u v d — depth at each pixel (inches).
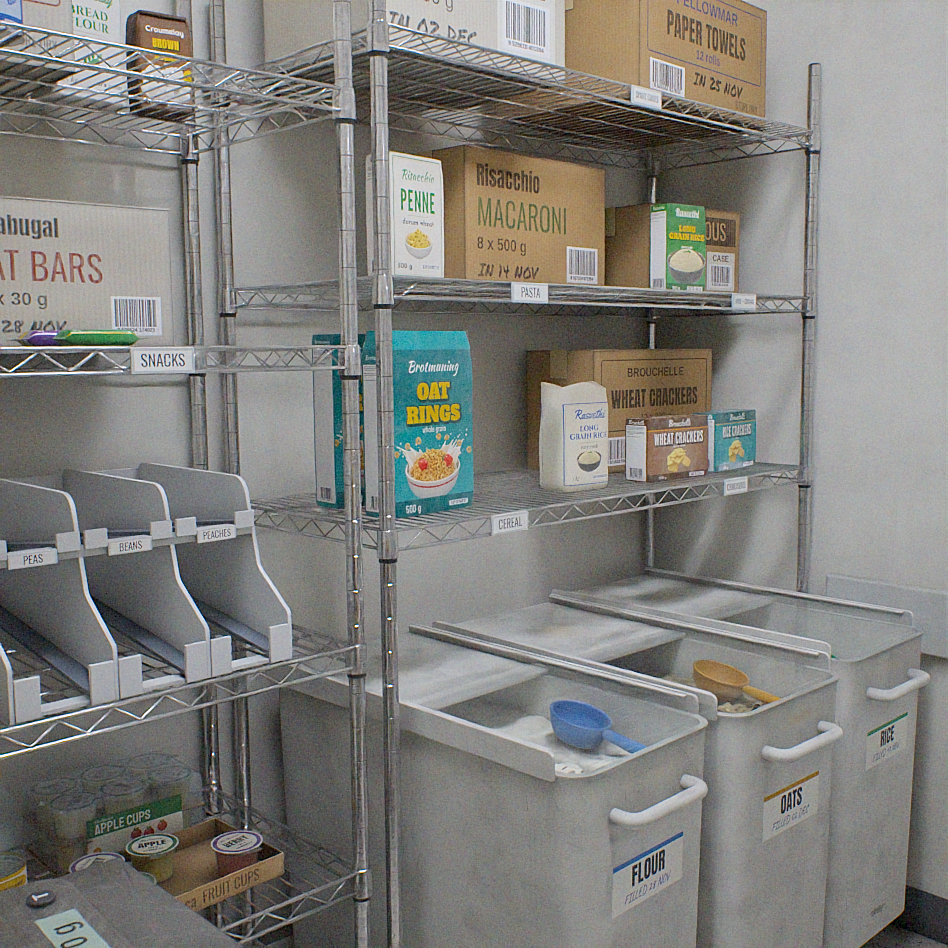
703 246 86.06
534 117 85.43
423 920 67.96
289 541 80.52
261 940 79.78
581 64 81.40
